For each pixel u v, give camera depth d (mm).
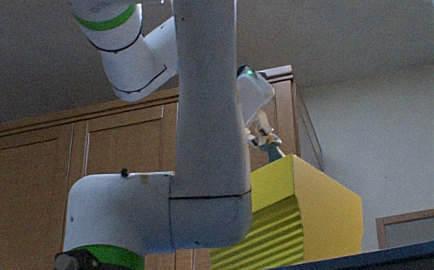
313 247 1334
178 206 1272
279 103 2951
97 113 3196
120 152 3065
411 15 3298
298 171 1389
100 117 3186
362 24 3348
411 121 3436
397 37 3415
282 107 2937
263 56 3523
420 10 3272
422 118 3427
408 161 3334
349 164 3417
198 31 1252
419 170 3295
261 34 3402
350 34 3401
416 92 3509
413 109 3466
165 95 3123
